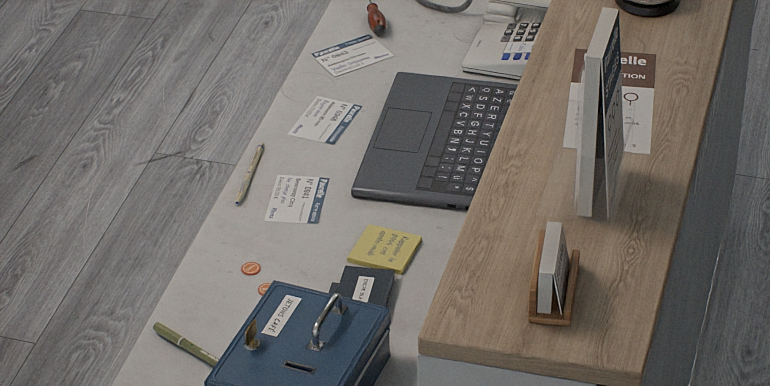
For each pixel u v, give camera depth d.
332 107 2.762
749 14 3.253
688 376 3.091
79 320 3.506
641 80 2.258
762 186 3.806
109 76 4.162
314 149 2.679
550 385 1.889
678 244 2.354
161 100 4.083
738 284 3.562
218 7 4.386
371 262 2.464
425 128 2.688
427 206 2.570
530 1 2.881
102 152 3.933
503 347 1.882
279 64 4.188
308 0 4.404
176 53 4.231
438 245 2.503
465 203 2.551
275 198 2.589
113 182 3.849
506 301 1.939
